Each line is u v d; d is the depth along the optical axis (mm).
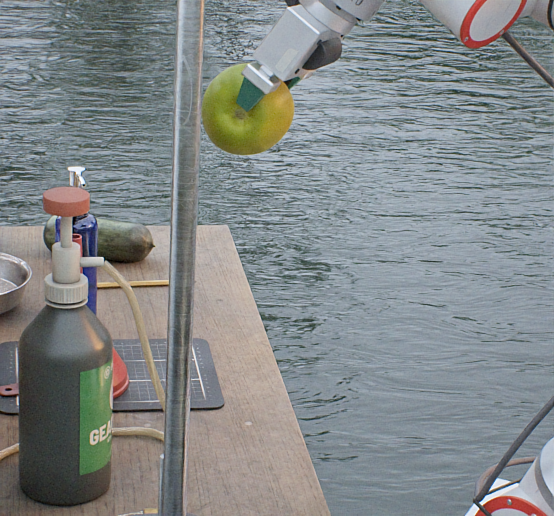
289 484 1599
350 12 1527
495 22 1475
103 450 1534
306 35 1507
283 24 1511
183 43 1043
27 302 1968
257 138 1569
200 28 1042
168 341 1126
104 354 1497
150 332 1909
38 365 1481
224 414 1728
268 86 1514
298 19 1506
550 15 1503
